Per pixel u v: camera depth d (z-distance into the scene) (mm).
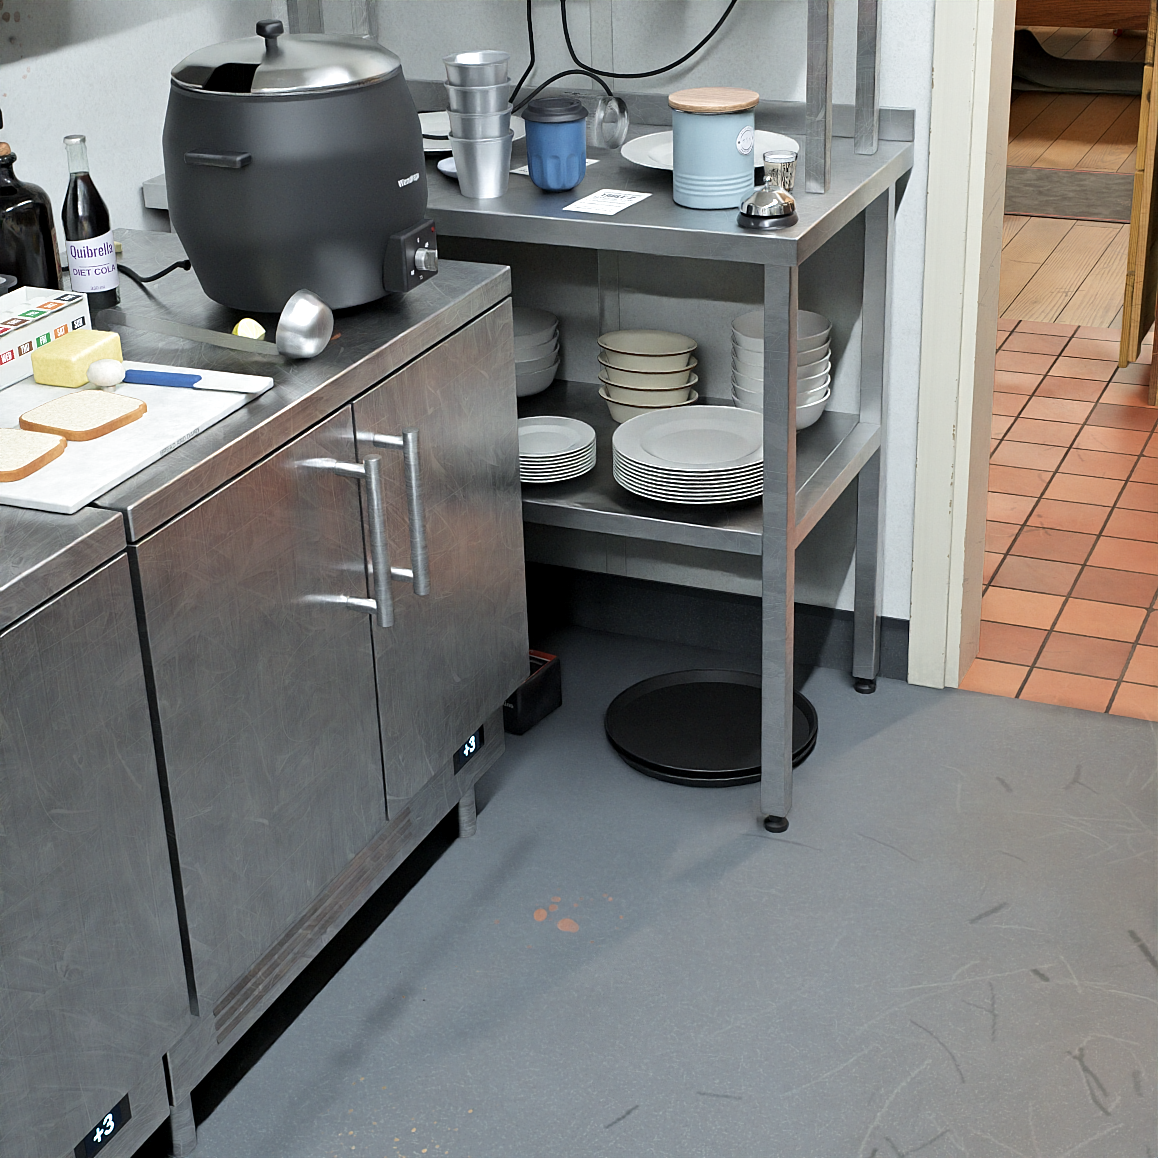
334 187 2516
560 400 3490
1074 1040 2684
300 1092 2637
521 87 3414
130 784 2155
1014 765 3322
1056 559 4032
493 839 3168
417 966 2875
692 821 3197
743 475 3022
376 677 2634
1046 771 3302
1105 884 3007
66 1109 2135
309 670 2469
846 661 3627
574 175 2955
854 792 3261
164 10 3117
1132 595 3875
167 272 2739
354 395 2474
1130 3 7321
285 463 2348
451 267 2822
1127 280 4748
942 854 3091
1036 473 4433
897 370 3370
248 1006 2550
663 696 3529
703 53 3284
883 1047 2682
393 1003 2800
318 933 2690
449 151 3182
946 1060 2654
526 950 2901
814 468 3177
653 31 3303
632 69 3344
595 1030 2732
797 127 3250
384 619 2511
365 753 2634
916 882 3026
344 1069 2676
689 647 3737
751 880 3044
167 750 2210
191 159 2489
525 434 3216
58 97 2918
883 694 3552
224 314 2659
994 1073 2628
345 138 2505
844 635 3607
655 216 2839
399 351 2562
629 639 3774
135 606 2137
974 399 3350
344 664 2547
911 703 3520
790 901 2991
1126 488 4343
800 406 3241
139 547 2107
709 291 3448
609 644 3758
